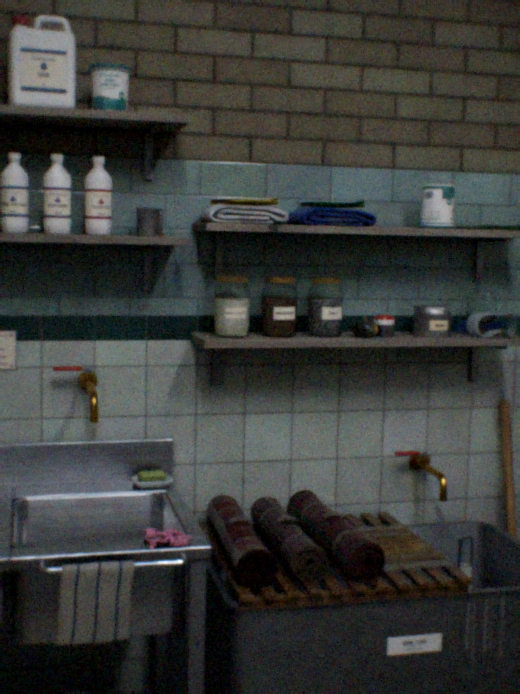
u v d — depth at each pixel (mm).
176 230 2712
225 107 2704
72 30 2578
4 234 2367
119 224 2671
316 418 2883
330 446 2905
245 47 2698
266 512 2674
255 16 2695
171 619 2268
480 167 2918
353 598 2339
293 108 2753
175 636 2855
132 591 2236
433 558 2532
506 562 2884
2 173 2449
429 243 2906
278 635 2318
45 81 2404
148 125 2521
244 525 2505
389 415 2941
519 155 2945
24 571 2171
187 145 2691
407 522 2999
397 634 2397
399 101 2829
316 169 2791
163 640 2784
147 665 2845
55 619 2199
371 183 2838
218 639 2476
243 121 2722
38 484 2688
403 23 2803
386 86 2814
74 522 2594
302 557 2357
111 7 2596
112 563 2088
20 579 2175
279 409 2851
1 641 2728
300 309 2830
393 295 2897
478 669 2467
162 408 2763
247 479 2852
